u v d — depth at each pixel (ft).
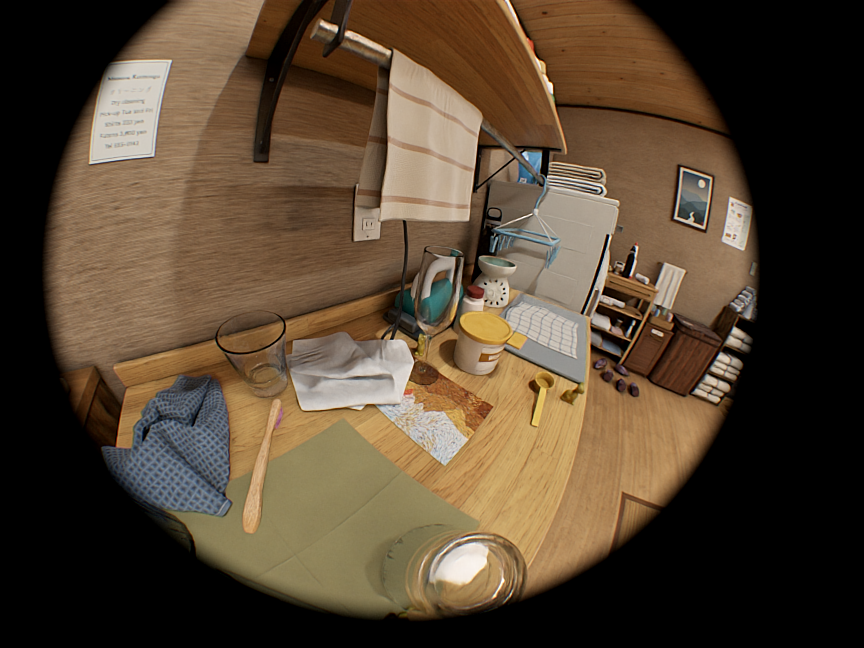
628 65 1.803
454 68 0.785
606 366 4.322
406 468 0.591
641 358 3.628
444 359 1.227
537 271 2.290
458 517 0.400
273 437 0.619
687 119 1.835
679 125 2.173
